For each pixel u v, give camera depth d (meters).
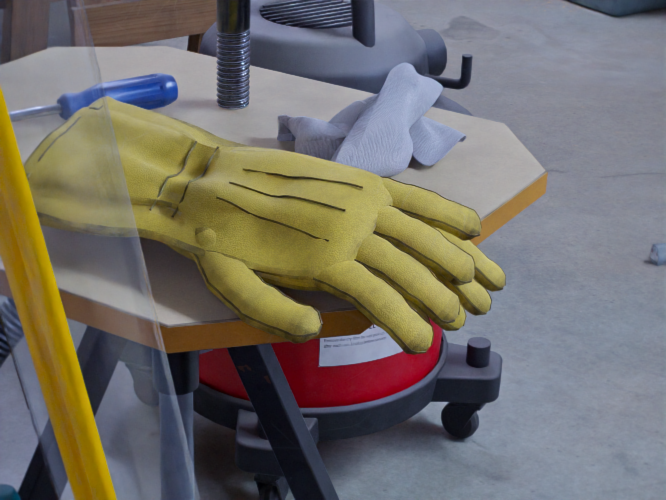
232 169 0.917
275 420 1.130
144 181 0.917
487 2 3.727
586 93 3.098
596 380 1.994
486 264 0.935
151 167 0.926
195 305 0.871
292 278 0.856
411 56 1.611
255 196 0.893
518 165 1.095
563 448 1.836
